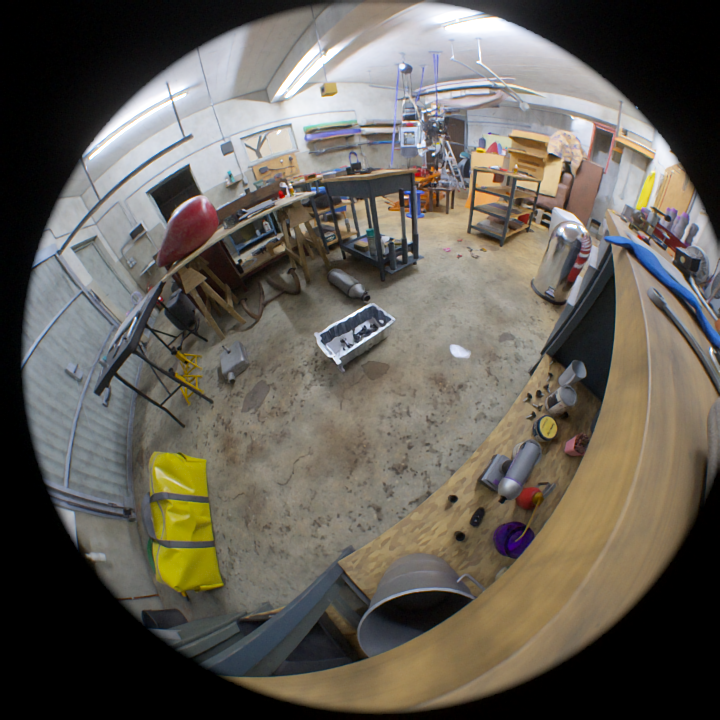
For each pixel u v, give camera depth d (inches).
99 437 21.68
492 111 97.43
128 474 26.95
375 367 44.12
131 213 43.03
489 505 19.90
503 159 74.40
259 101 47.88
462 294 54.88
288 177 103.56
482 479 20.75
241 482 31.25
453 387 39.03
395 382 41.43
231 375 44.62
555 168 56.49
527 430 24.69
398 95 83.79
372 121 93.79
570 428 22.86
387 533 19.86
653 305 2.25
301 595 9.39
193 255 34.60
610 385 2.76
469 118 122.89
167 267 43.97
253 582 18.25
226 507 27.72
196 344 59.82
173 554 12.23
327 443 35.52
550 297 48.85
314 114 75.06
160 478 20.07
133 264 62.10
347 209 128.01
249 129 61.04
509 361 40.43
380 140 116.40
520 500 18.20
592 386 25.47
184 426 39.39
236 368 46.08
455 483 22.63
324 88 25.82
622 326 3.25
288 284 70.45
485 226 73.61
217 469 32.78
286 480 31.62
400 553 17.99
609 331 18.85
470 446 31.85
